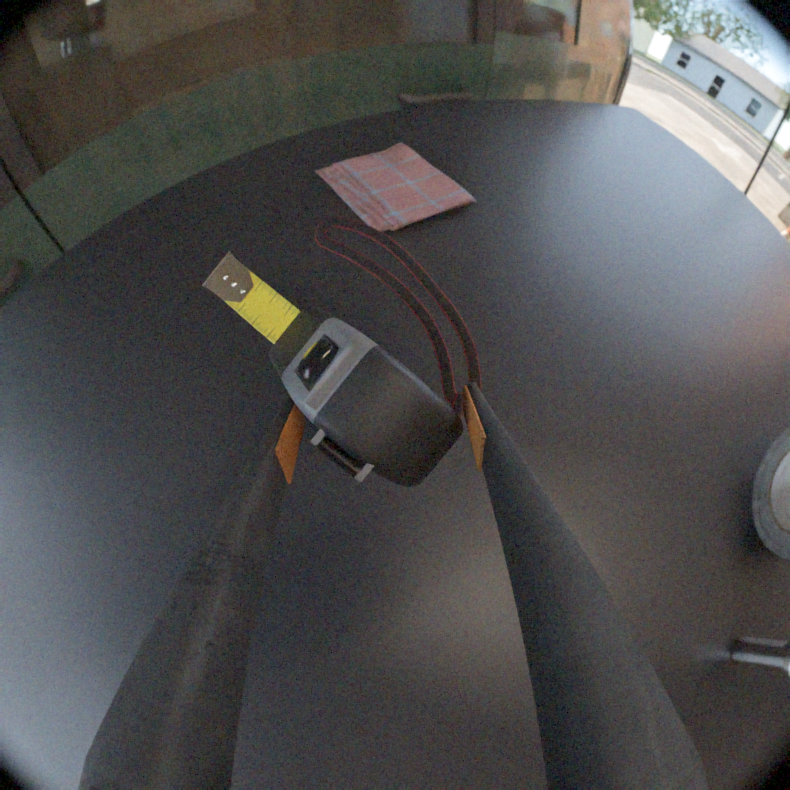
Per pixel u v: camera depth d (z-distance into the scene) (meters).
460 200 0.280
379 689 0.146
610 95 0.694
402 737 0.134
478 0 0.342
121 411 0.199
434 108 0.398
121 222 0.281
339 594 0.167
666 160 0.441
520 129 0.389
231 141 0.404
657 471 0.200
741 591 0.161
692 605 0.161
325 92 0.411
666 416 0.217
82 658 0.129
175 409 0.202
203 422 0.200
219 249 0.259
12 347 0.215
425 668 0.152
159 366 0.214
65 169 0.267
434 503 0.189
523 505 0.068
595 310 0.252
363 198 0.284
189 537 0.172
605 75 0.607
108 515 0.171
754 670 0.129
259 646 0.152
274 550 0.174
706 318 0.266
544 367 0.227
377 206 0.278
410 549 0.178
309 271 0.250
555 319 0.244
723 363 0.244
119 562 0.160
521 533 0.064
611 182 0.351
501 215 0.291
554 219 0.297
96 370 0.210
